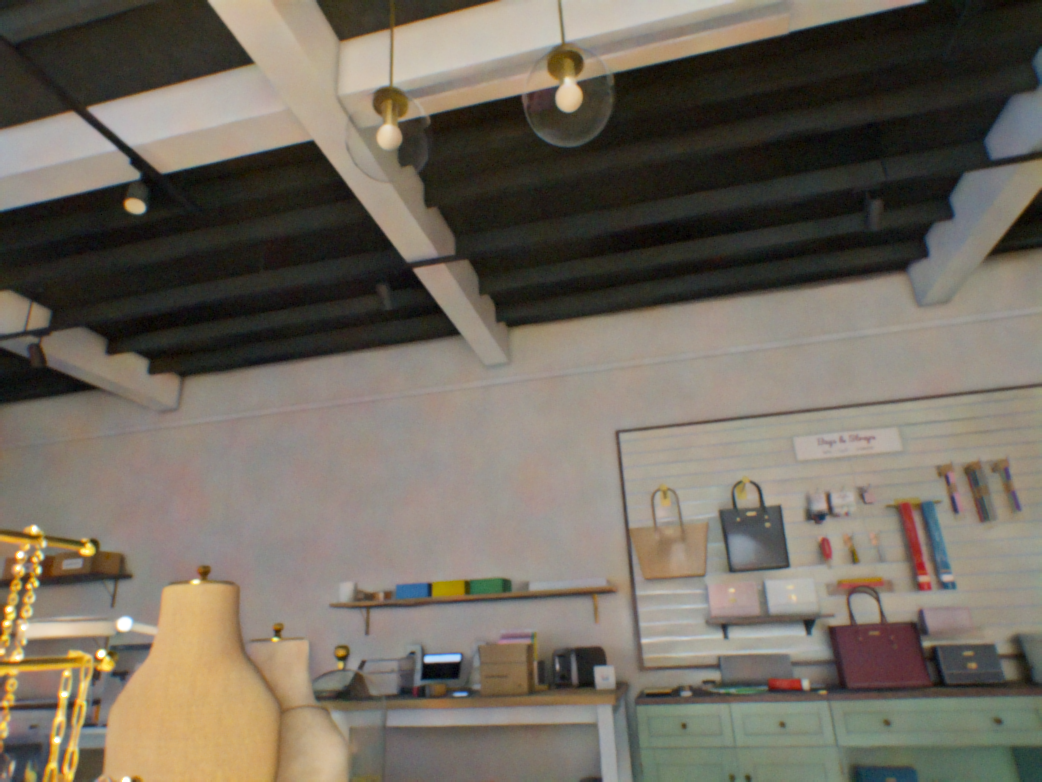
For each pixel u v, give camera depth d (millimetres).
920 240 3442
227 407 4549
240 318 3919
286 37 1854
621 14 1913
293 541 4096
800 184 2892
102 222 2867
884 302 3699
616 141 2666
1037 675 2808
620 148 2678
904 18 2179
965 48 2182
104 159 2306
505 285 3552
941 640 3102
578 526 3702
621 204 3061
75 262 3232
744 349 3798
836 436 3502
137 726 665
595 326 4079
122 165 2338
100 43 2132
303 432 4336
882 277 3748
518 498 3839
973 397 3412
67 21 1942
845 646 2949
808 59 2274
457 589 3520
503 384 4101
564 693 2877
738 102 2497
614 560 3595
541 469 3862
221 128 2194
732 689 2894
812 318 3768
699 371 3826
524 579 3678
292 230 2968
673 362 3882
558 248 3386
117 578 4271
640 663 3376
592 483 3763
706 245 3343
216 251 3273
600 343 4033
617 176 2871
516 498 3842
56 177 2381
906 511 3211
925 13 2165
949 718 2658
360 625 3819
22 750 4066
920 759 2982
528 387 4053
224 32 2115
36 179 2386
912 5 2134
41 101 2343
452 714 2913
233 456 4407
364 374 4369
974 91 2388
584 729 3359
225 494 4325
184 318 3915
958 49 1961
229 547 4190
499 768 3395
